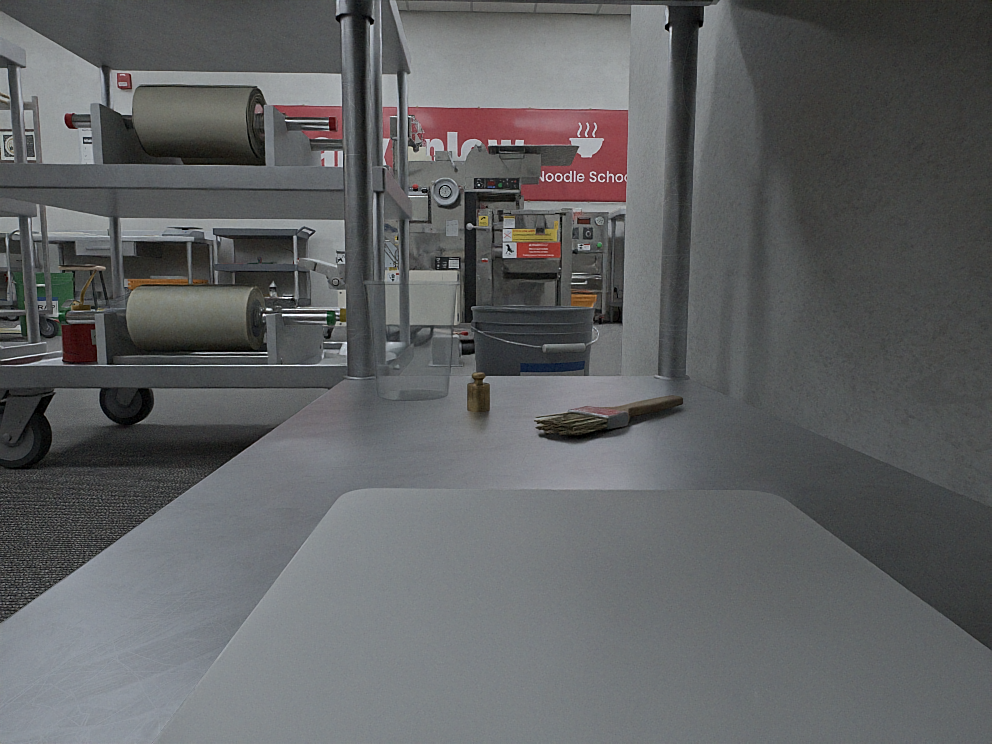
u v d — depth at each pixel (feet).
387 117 21.831
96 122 3.882
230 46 4.671
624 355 5.604
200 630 0.859
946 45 1.792
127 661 0.787
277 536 1.184
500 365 4.609
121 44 4.643
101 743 0.646
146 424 5.376
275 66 5.091
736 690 0.669
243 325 3.966
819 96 2.449
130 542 1.153
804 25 2.561
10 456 4.020
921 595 0.967
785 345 2.714
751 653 0.737
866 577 0.933
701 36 3.717
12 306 22.179
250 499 1.389
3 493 3.573
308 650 0.739
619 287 22.749
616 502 1.256
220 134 4.034
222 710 0.634
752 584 0.910
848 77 2.260
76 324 4.429
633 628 0.790
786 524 1.142
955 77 1.758
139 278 22.206
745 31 3.116
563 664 0.714
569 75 21.902
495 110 21.913
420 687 0.672
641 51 5.045
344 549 1.024
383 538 1.070
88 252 19.982
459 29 21.628
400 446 1.859
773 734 0.603
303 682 0.679
